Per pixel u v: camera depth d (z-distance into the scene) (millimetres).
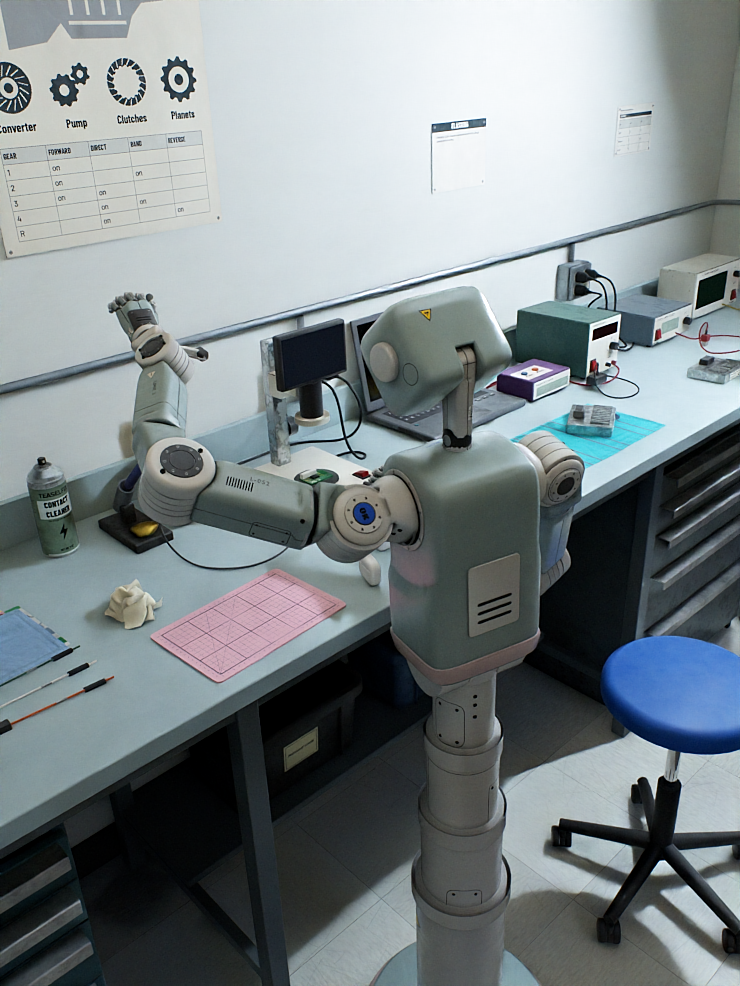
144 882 2056
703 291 2829
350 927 1930
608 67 2504
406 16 1957
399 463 1096
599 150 2595
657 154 2811
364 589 1494
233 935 1732
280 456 1894
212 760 1957
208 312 1838
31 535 1693
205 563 1590
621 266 2869
